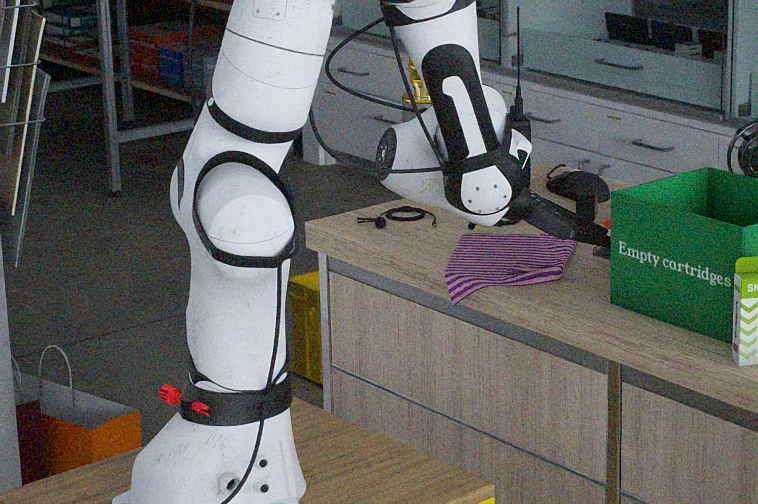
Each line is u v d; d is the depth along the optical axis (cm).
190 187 212.9
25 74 343.4
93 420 404.4
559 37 596.4
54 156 715.6
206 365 216.1
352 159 687.2
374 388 289.0
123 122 763.7
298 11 206.1
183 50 759.4
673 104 554.5
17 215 350.0
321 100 685.1
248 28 206.8
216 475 215.2
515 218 256.9
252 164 213.4
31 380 414.4
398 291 279.4
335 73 675.3
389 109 655.4
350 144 676.9
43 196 664.0
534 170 316.8
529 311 255.3
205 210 206.0
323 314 295.3
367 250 280.9
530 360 259.4
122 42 747.4
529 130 303.2
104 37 644.1
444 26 226.3
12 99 342.1
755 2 535.0
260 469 217.9
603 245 261.1
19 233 348.0
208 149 214.4
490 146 234.3
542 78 594.6
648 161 563.9
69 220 635.5
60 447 391.9
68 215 641.1
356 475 228.4
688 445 238.9
